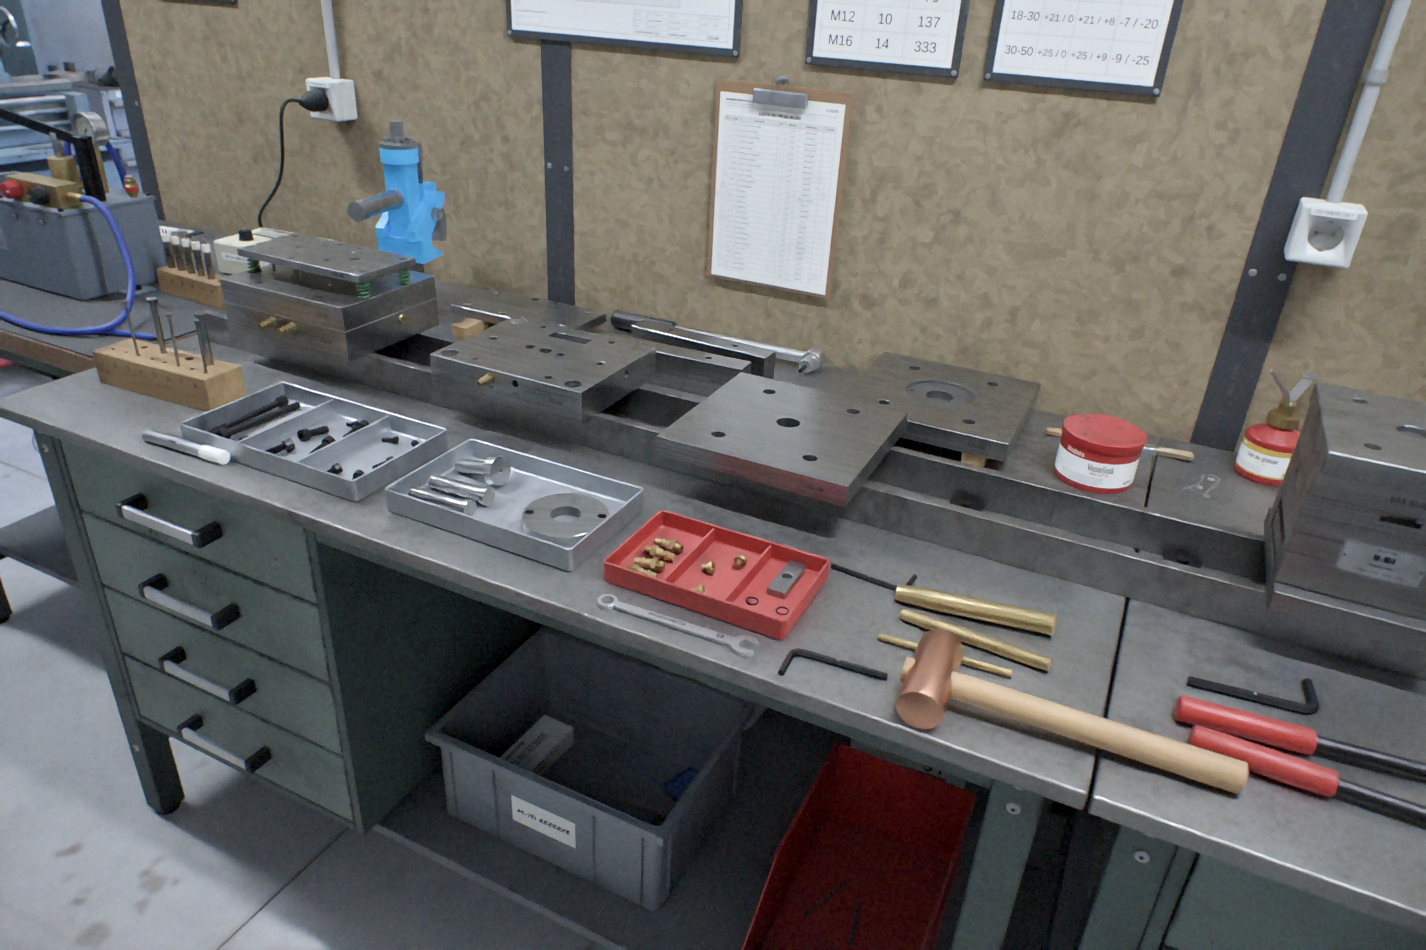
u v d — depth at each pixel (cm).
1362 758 82.6
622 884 136.1
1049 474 129.9
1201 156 128.7
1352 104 119.3
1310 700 89.8
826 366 161.5
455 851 143.5
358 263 142.8
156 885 158.9
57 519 219.1
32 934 150.1
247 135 205.3
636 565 102.4
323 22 184.6
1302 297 129.9
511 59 169.5
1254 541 107.3
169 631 142.9
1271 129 124.0
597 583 102.1
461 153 182.3
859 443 117.8
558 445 130.6
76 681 201.2
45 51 365.7
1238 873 78.9
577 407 124.1
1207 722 85.5
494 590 101.8
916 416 132.8
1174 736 85.4
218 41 198.4
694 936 132.9
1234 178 128.0
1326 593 93.7
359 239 202.8
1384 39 113.8
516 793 138.9
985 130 139.4
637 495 113.5
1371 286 125.9
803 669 91.2
